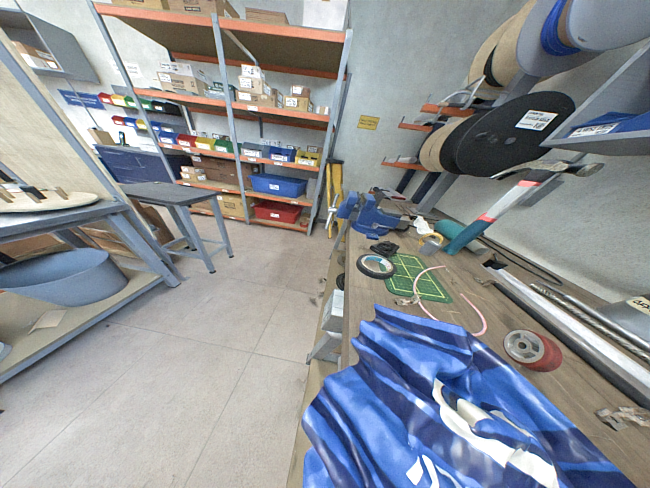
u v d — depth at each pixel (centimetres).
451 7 106.9
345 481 10.1
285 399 66.3
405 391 12.5
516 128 50.4
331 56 113.1
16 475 44.9
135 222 75.5
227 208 197.9
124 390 62.3
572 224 46.7
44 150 56.1
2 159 62.1
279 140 178.7
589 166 26.1
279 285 122.0
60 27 143.4
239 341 83.5
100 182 62.3
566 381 19.8
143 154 167.2
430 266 40.0
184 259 133.1
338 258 135.2
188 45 127.1
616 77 33.6
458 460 10.1
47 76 171.2
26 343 58.6
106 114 188.5
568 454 12.8
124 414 57.1
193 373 69.6
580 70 56.2
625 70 32.8
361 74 134.3
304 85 144.5
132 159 173.6
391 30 116.9
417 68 127.3
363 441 12.3
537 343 20.6
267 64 136.9
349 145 171.4
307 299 113.9
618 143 33.0
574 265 44.0
